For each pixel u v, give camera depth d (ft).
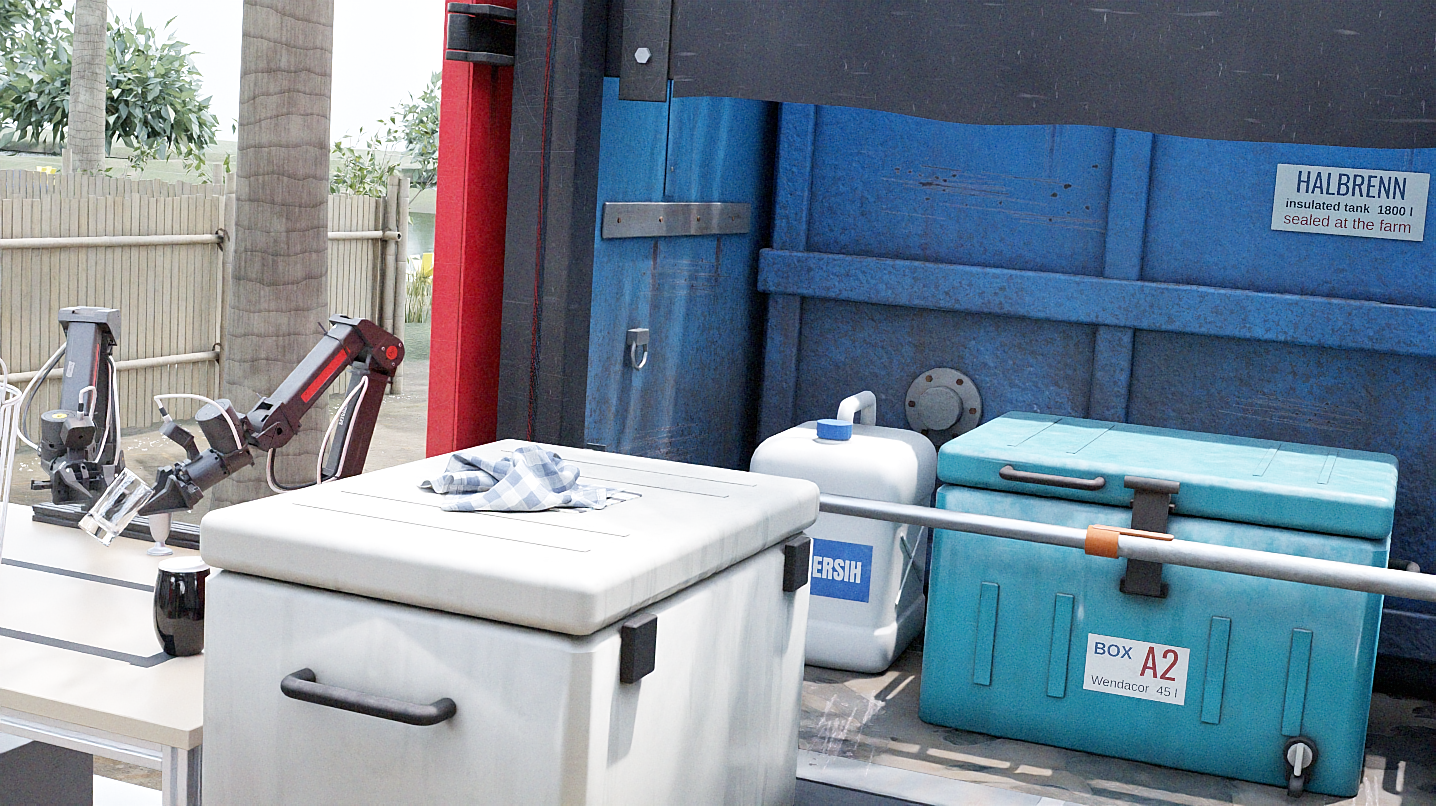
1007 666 7.599
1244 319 8.720
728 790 5.982
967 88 7.006
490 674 4.973
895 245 9.478
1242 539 7.163
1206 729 7.302
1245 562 6.907
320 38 18.041
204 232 28.140
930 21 7.047
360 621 5.131
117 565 9.897
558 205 7.529
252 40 17.909
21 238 24.548
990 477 7.536
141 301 26.957
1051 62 6.891
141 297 26.946
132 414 27.070
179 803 7.389
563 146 7.489
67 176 35.398
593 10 7.475
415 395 33.316
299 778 5.284
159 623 8.213
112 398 10.167
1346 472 7.518
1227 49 6.605
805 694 8.110
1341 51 6.446
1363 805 7.064
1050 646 7.517
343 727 5.198
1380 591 6.726
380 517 5.398
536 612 4.891
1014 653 7.581
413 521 5.366
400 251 32.853
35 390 10.212
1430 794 7.240
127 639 8.498
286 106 17.957
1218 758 7.296
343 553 5.130
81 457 9.550
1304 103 6.521
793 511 6.264
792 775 6.597
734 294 9.611
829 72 7.228
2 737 9.633
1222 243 8.802
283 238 18.195
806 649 8.529
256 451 18.455
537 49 7.488
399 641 5.084
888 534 8.373
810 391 9.762
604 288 8.142
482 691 4.990
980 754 7.421
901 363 9.536
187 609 8.192
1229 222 8.777
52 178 35.545
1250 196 8.723
